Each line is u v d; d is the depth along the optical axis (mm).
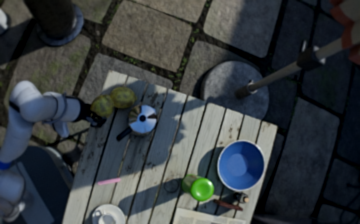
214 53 1955
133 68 1868
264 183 1927
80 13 1826
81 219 1062
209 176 1148
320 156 2010
